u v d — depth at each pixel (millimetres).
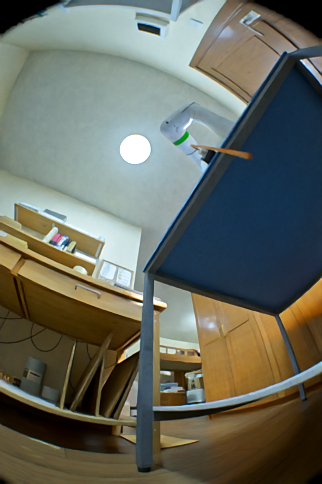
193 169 2115
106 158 1996
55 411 313
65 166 2008
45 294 681
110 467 172
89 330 896
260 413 774
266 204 581
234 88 925
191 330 5094
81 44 629
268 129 388
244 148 451
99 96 1400
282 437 195
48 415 538
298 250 732
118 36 513
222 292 933
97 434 527
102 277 1601
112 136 1800
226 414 1105
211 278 853
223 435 475
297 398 646
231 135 427
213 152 498
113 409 488
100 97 1412
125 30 409
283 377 858
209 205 600
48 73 953
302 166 451
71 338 1039
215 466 165
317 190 503
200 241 705
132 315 772
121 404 472
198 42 444
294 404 562
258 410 868
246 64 485
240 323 1574
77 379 843
